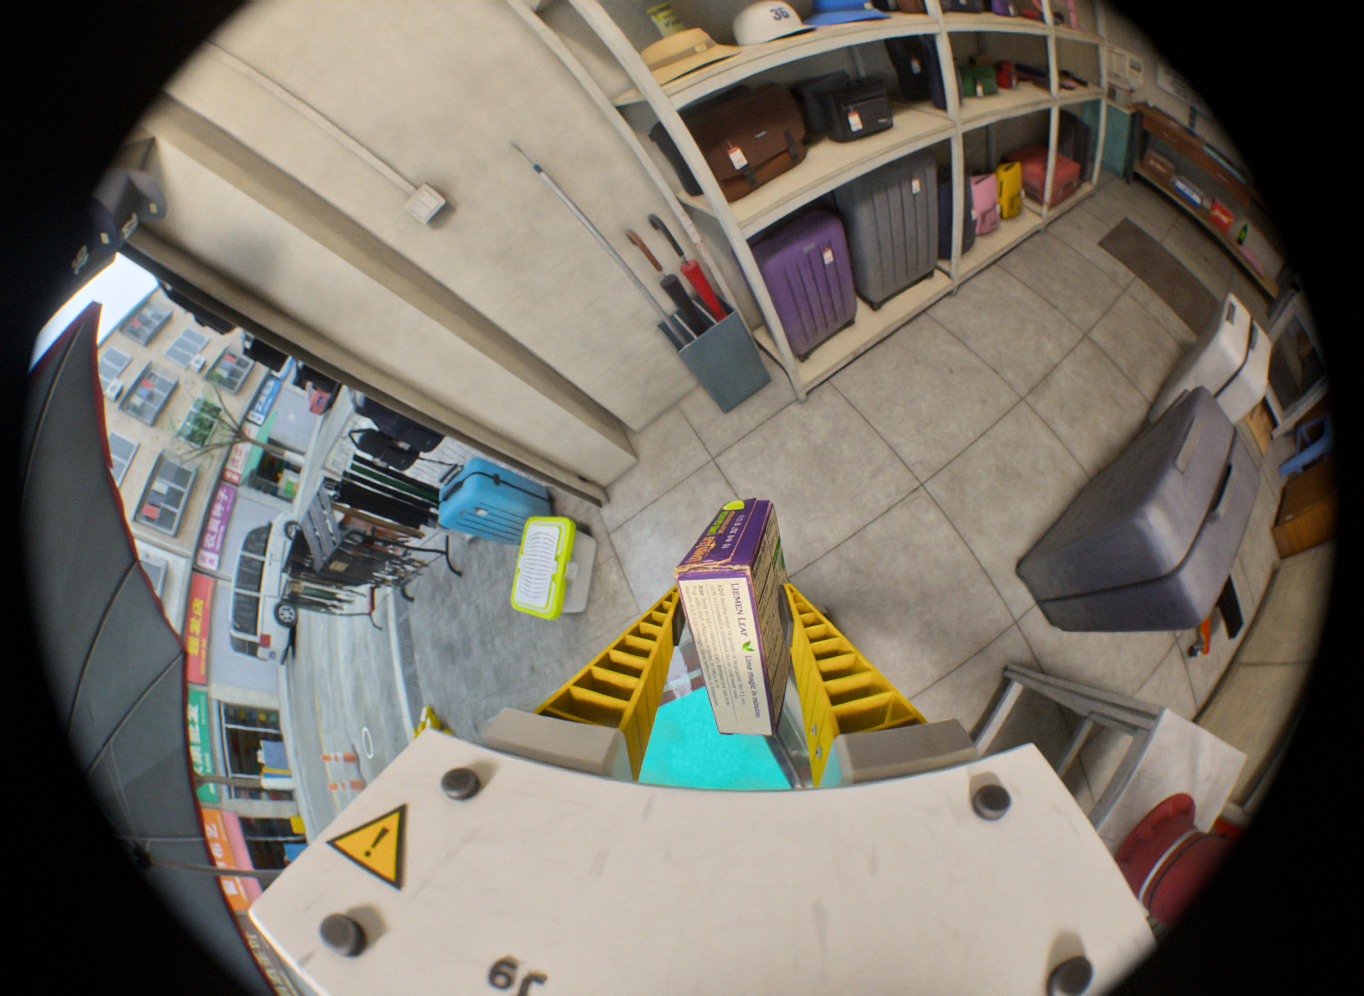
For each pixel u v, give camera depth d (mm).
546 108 587
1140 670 506
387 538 1913
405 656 2362
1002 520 974
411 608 2465
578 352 1321
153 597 575
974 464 1073
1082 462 841
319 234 490
